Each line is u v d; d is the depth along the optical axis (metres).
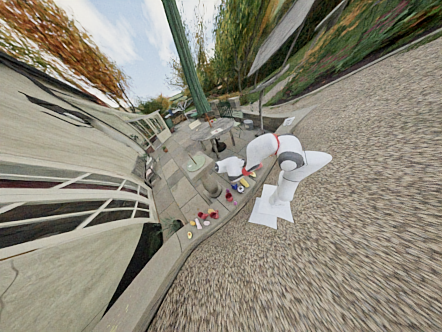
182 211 1.776
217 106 3.615
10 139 1.562
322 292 0.808
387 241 0.914
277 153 0.347
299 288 0.815
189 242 0.843
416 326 0.784
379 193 1.079
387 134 1.463
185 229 0.971
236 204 1.028
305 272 0.837
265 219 1.098
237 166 0.601
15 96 2.308
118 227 1.191
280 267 0.854
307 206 1.047
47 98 2.817
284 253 0.882
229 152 2.465
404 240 0.920
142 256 1.174
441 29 2.492
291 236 0.928
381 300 0.806
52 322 0.897
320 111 2.243
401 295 0.817
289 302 0.802
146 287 0.795
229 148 2.571
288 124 1.638
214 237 1.177
